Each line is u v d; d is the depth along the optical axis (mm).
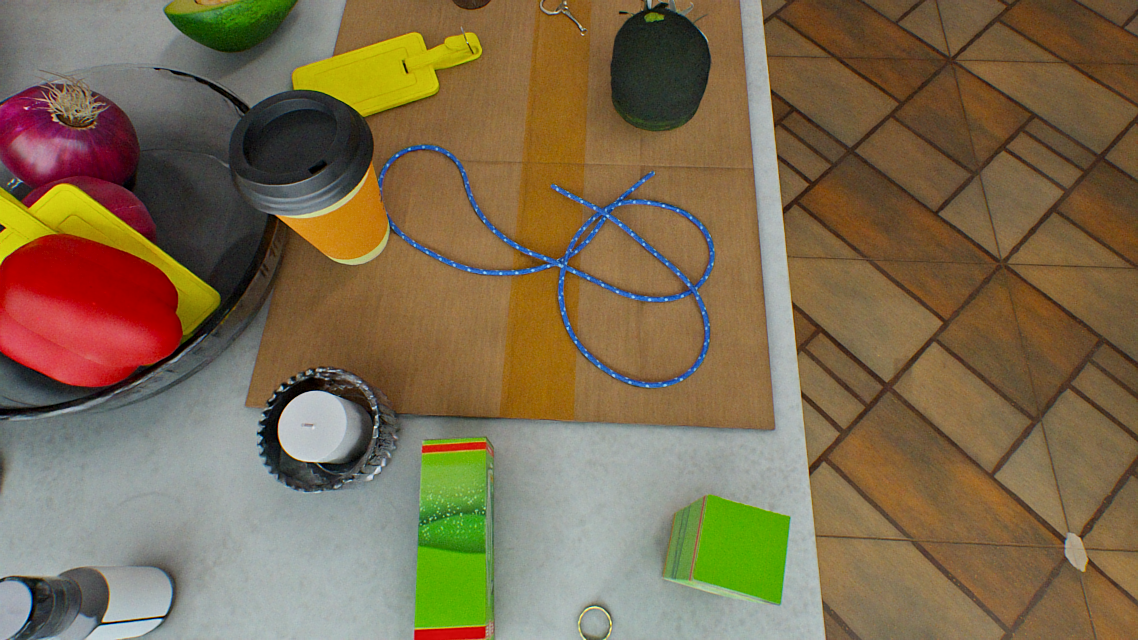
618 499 385
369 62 511
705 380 408
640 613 360
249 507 387
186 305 411
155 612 348
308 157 349
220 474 395
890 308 1180
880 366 1136
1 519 387
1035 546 1014
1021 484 1052
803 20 1466
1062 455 1069
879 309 1179
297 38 537
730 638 354
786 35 1449
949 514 1035
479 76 511
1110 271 1201
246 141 352
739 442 397
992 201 1266
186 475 395
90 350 333
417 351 419
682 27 442
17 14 554
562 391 407
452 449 361
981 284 1195
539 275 440
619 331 422
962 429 1089
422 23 535
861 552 1015
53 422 410
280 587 369
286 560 374
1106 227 1238
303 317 430
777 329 426
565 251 447
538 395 406
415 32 531
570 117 493
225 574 372
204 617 363
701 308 422
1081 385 1116
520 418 402
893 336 1158
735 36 523
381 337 424
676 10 487
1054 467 1061
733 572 268
